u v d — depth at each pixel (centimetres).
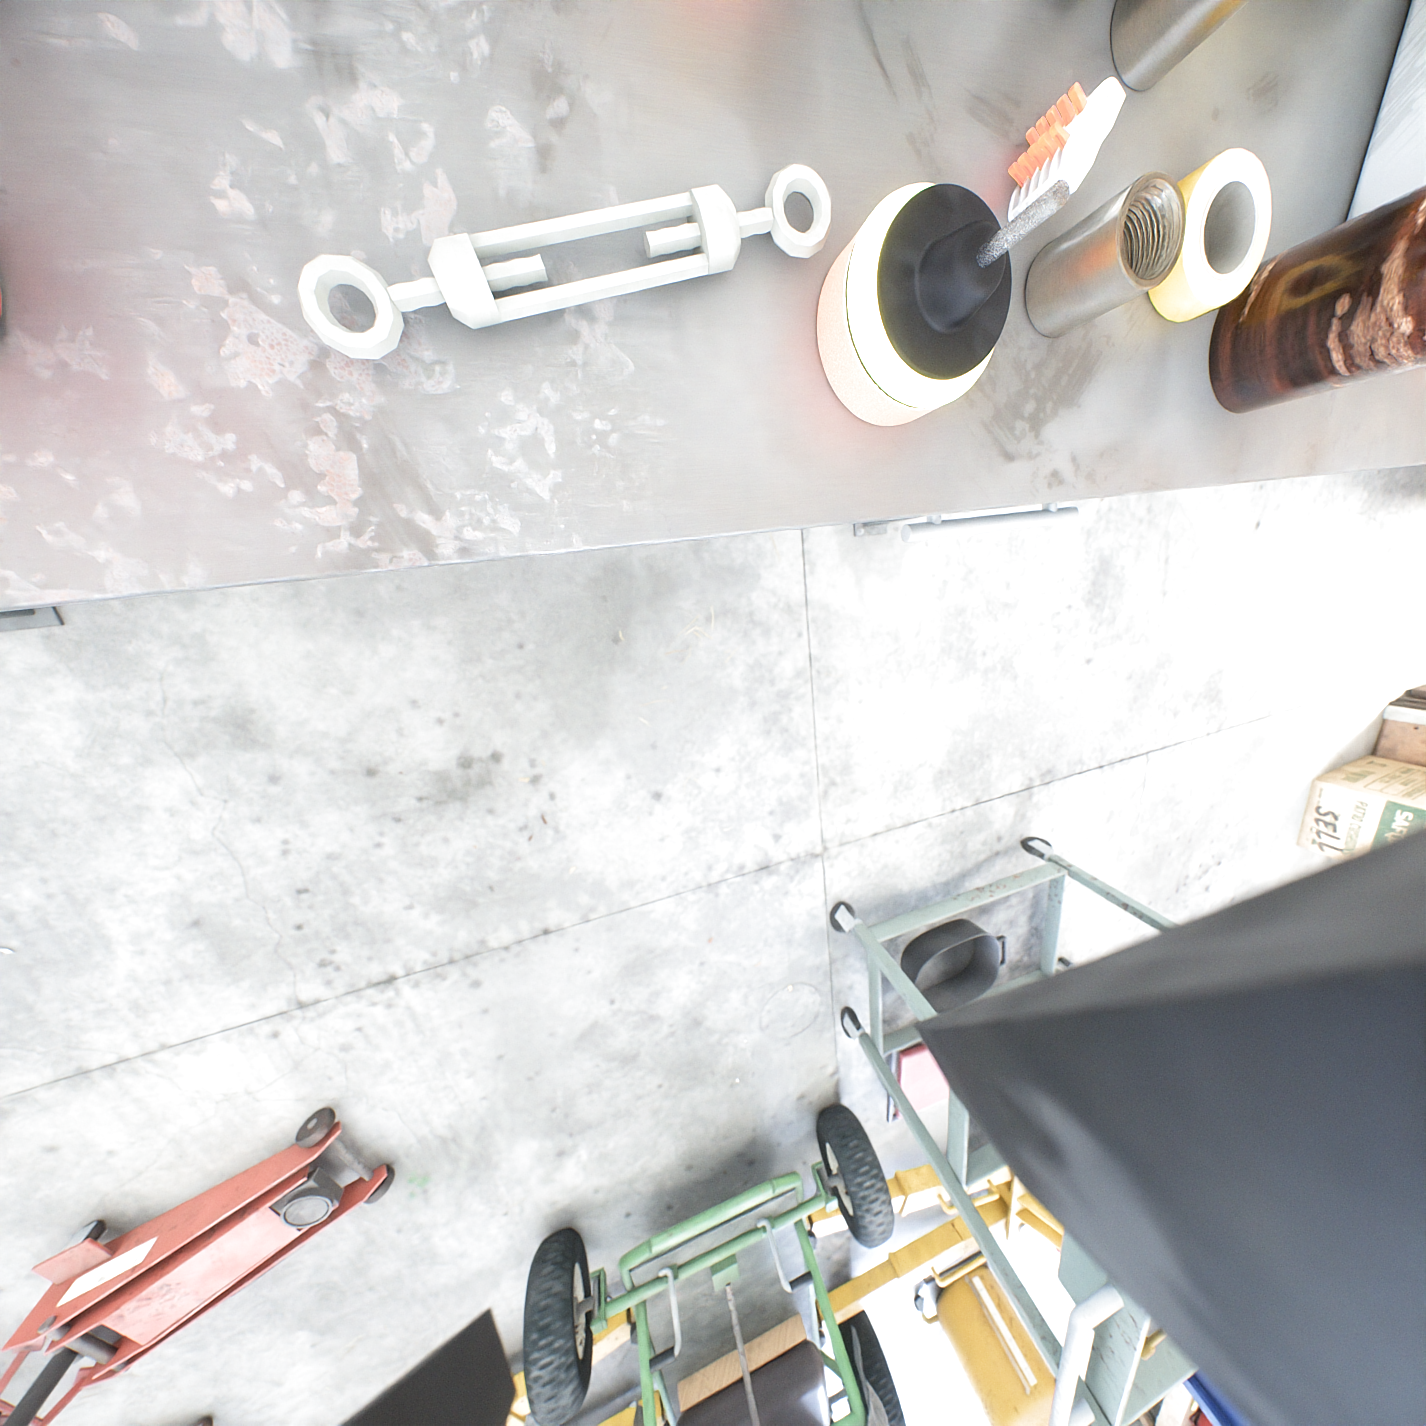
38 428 14.5
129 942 89.8
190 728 84.1
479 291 15.6
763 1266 147.5
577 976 121.6
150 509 15.7
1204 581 154.2
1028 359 24.0
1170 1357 83.3
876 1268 193.2
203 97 13.8
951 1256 197.4
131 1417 116.1
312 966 101.1
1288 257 24.5
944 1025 5.5
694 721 112.9
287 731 88.6
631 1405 133.6
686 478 20.5
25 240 13.5
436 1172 124.2
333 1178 115.7
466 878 106.2
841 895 142.0
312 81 14.4
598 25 16.0
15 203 13.3
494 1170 129.8
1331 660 188.8
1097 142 19.3
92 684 78.6
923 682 130.5
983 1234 99.7
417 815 99.5
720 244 17.4
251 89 14.1
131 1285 94.5
